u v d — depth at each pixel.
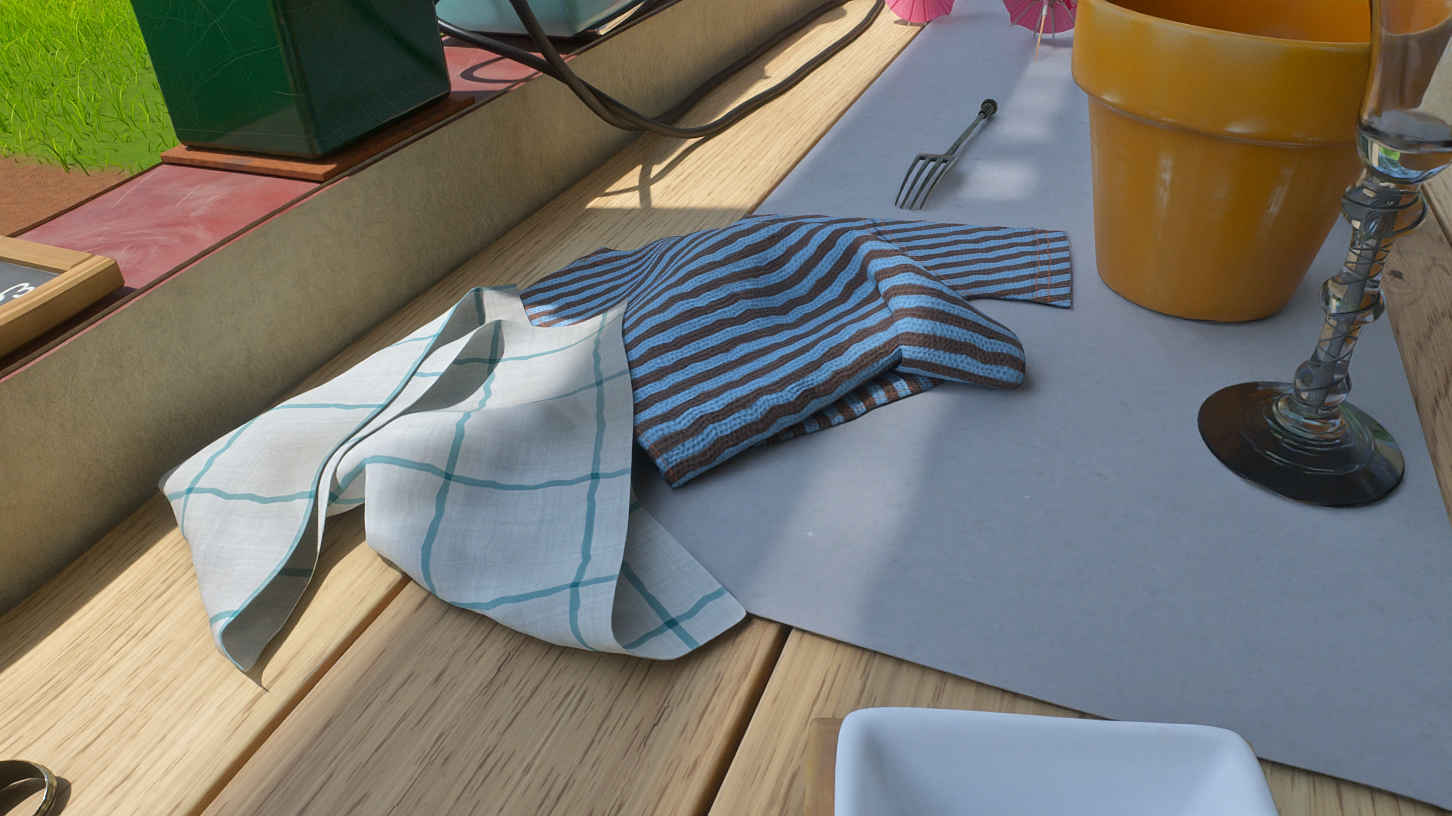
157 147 3.140
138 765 0.240
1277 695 0.243
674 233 0.502
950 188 0.529
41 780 0.237
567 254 0.485
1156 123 0.346
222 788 0.239
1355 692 0.241
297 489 0.308
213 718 0.253
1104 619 0.268
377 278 0.436
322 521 0.301
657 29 0.643
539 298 0.442
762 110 0.665
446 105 0.463
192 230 0.366
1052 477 0.320
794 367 0.351
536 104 0.527
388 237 0.438
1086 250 0.458
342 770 0.240
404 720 0.252
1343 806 0.218
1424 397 0.353
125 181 0.417
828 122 0.638
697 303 0.376
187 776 0.238
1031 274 0.435
